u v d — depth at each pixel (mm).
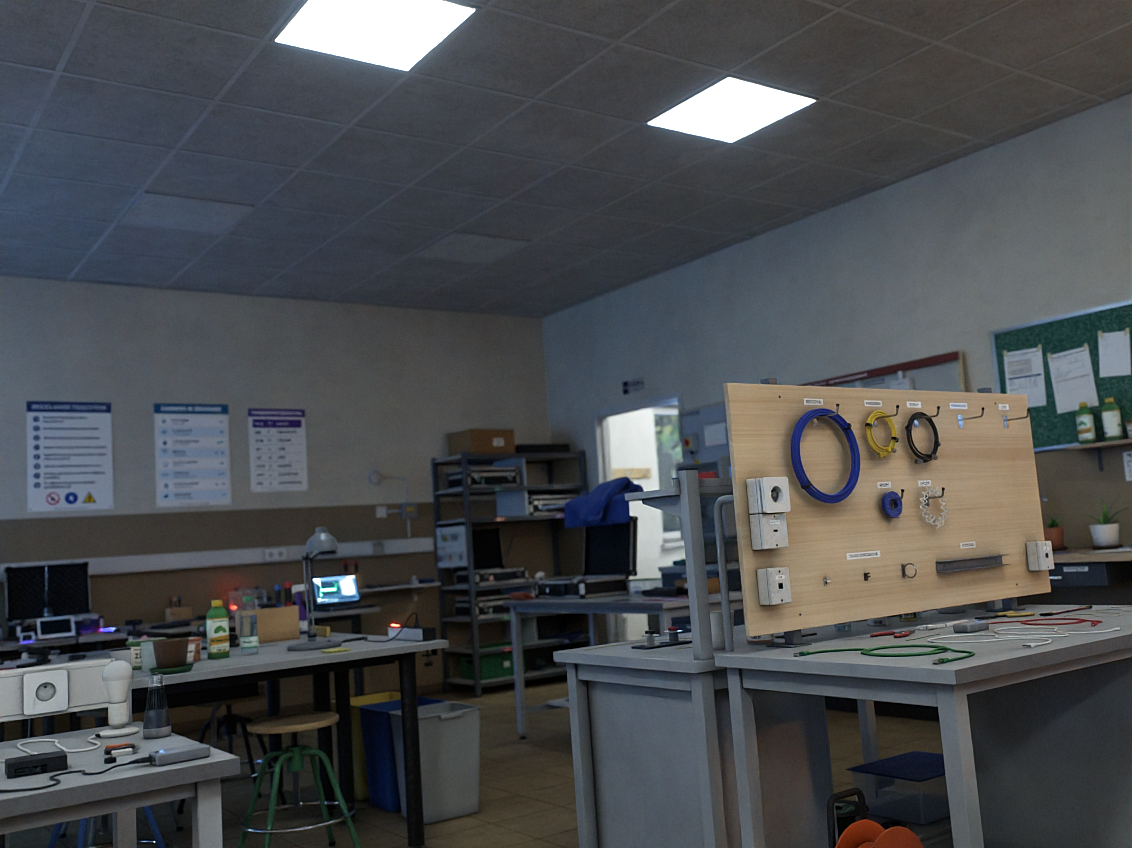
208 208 5773
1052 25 4335
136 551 7023
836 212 6547
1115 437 5047
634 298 8143
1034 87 4954
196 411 7364
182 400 7324
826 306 6605
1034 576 3122
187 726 7054
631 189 5974
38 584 6485
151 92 4353
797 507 2589
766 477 2461
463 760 4336
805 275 6747
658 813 2761
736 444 2499
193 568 7217
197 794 1810
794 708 2783
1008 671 2070
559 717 6605
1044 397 5426
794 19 4119
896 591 2759
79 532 6841
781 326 6909
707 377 7475
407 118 4787
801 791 2757
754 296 7109
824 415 2639
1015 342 5559
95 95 4346
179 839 4287
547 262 7387
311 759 3933
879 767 3293
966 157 5817
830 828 2306
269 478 7596
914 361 5983
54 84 4222
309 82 4361
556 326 8992
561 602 5603
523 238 6765
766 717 2722
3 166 5019
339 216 6082
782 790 2720
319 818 4461
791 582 2543
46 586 6480
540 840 3885
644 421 9677
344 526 7879
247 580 7416
